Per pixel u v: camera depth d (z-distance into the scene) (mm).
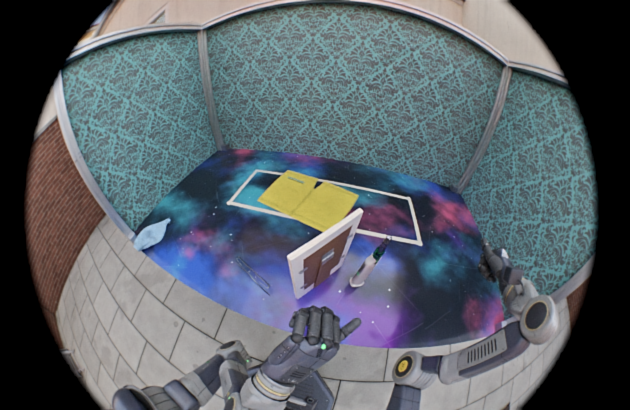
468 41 222
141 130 405
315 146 842
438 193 713
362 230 538
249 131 857
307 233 525
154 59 290
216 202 611
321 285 407
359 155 814
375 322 335
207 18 415
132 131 362
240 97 711
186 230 505
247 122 816
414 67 433
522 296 86
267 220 556
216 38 457
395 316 340
